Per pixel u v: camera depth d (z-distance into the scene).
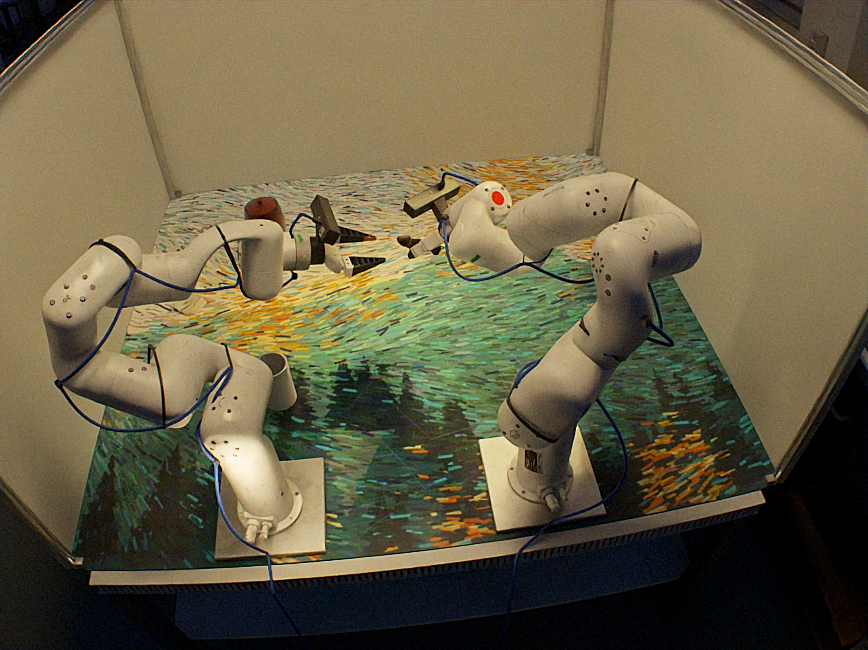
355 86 1.850
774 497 1.837
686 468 1.206
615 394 1.355
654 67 1.545
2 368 0.970
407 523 1.157
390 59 1.805
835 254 0.938
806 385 1.058
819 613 1.530
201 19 1.644
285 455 1.276
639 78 1.652
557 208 0.854
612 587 1.567
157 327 1.565
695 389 1.350
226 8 1.634
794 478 1.824
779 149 1.062
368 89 1.862
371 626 1.526
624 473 1.036
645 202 0.862
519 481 1.182
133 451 1.287
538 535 1.114
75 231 1.310
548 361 0.876
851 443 1.338
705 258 1.428
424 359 1.454
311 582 1.109
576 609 1.753
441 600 1.573
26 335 1.065
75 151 1.323
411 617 1.541
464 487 1.208
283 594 1.593
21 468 0.984
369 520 1.164
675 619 1.696
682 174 1.490
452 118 1.959
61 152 1.253
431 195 1.222
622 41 1.721
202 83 1.775
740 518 1.258
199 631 1.510
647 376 1.386
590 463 1.220
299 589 1.604
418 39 1.773
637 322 0.780
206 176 1.988
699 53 1.297
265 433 1.318
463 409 1.346
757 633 1.624
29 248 1.102
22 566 1.855
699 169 1.398
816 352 1.020
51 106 1.204
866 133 0.810
